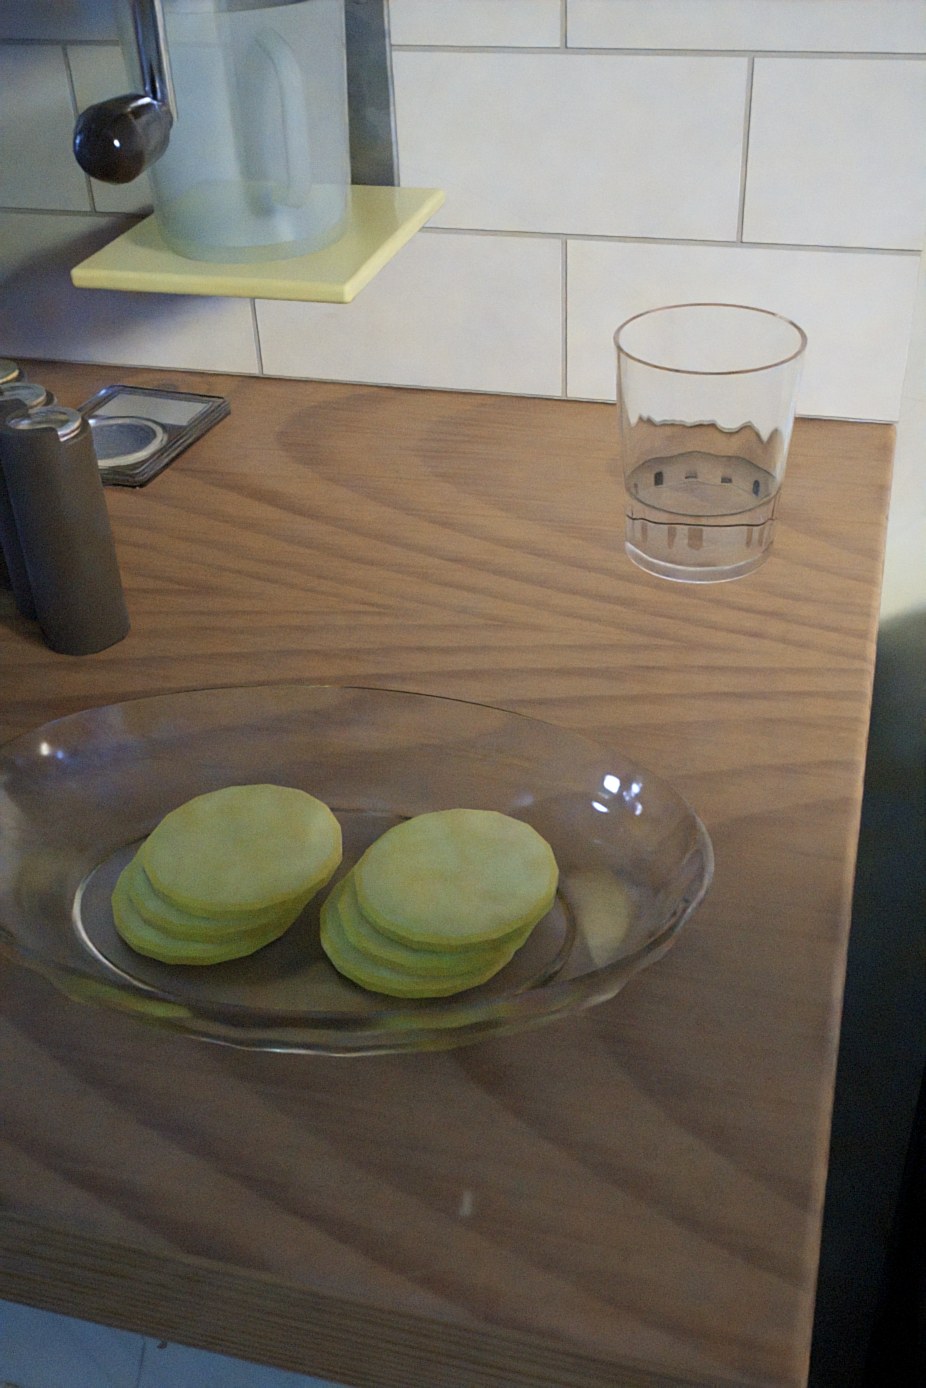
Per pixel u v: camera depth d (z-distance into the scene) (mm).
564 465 636
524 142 630
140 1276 333
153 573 572
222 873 393
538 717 484
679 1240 321
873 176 600
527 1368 311
